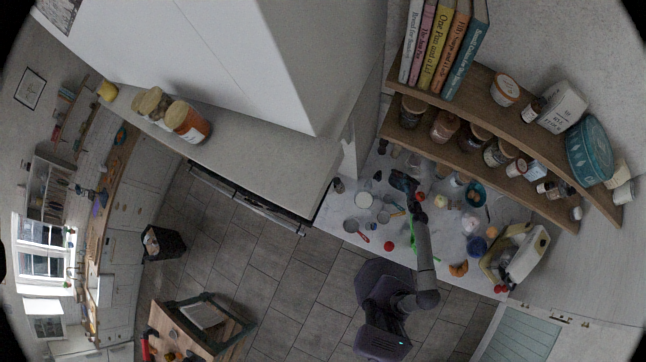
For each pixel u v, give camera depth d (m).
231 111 0.446
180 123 0.349
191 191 2.467
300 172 0.387
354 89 0.496
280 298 2.024
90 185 1.607
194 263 2.242
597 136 0.257
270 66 0.227
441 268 1.071
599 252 0.357
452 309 1.744
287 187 0.384
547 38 0.245
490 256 1.001
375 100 0.815
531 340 0.920
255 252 2.171
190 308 1.441
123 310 1.902
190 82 0.367
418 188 1.194
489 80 0.455
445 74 0.396
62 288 1.147
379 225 1.181
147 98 0.353
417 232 0.874
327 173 0.379
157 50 0.258
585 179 0.310
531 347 0.870
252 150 0.412
